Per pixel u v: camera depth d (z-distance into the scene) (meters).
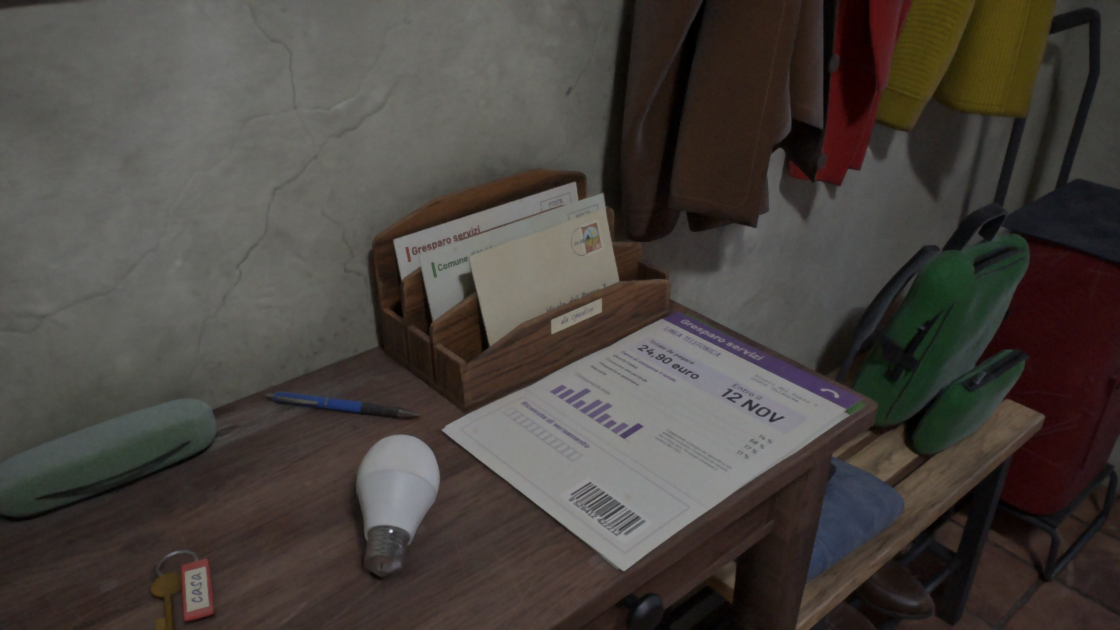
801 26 0.813
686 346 0.828
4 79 0.564
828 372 1.508
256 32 0.656
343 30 0.700
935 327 1.182
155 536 0.615
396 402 0.757
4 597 0.566
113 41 0.597
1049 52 1.602
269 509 0.639
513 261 0.774
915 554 1.489
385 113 0.754
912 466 1.291
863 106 1.080
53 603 0.562
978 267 1.163
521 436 0.707
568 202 0.901
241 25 0.647
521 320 0.785
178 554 0.599
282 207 0.724
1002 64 1.172
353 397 0.764
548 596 0.566
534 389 0.768
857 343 1.314
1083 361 1.414
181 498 0.649
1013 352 1.271
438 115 0.790
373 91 0.739
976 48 1.169
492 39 0.797
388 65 0.738
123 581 0.578
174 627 0.545
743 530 0.758
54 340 0.646
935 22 1.147
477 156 0.837
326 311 0.791
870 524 1.112
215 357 0.736
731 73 0.801
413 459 0.603
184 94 0.640
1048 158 1.735
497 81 0.819
